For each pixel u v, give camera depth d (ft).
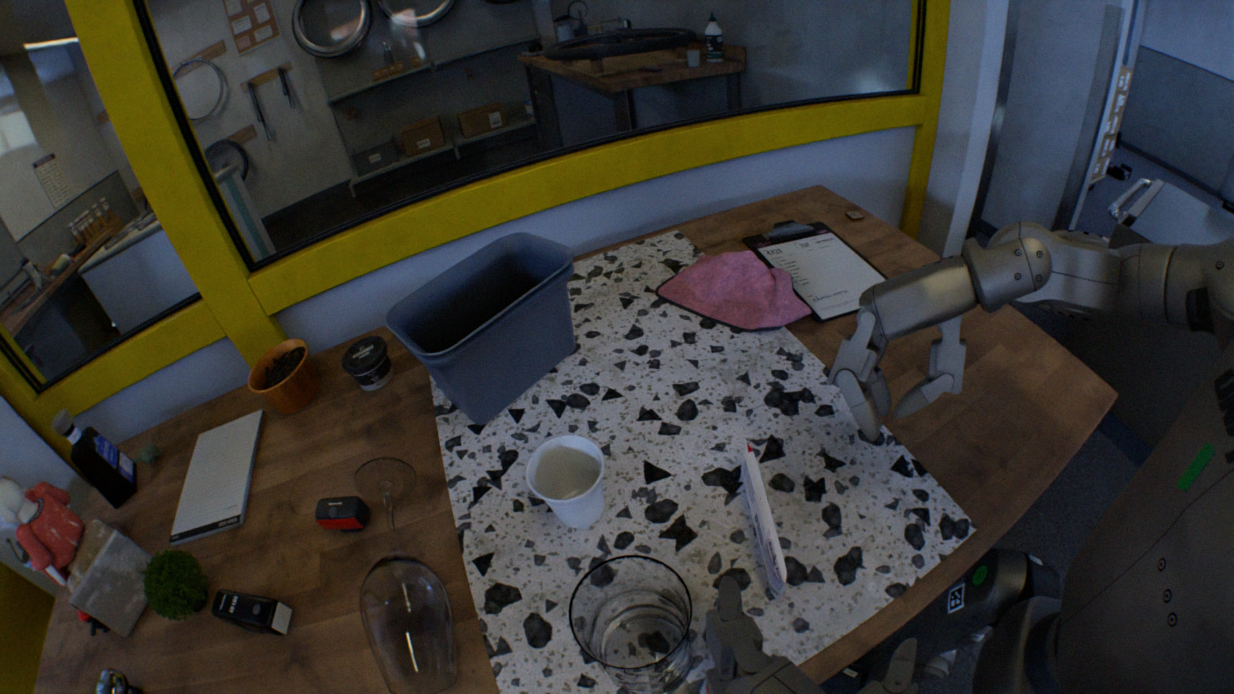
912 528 1.239
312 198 12.794
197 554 1.382
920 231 4.251
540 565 1.344
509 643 1.161
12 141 4.634
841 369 1.052
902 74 3.628
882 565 1.177
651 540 1.371
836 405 1.648
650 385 1.850
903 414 1.049
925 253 2.301
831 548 1.254
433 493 1.583
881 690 0.655
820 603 1.136
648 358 1.962
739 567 1.264
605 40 7.087
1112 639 0.540
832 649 1.034
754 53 5.529
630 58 6.506
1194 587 0.363
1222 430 0.409
